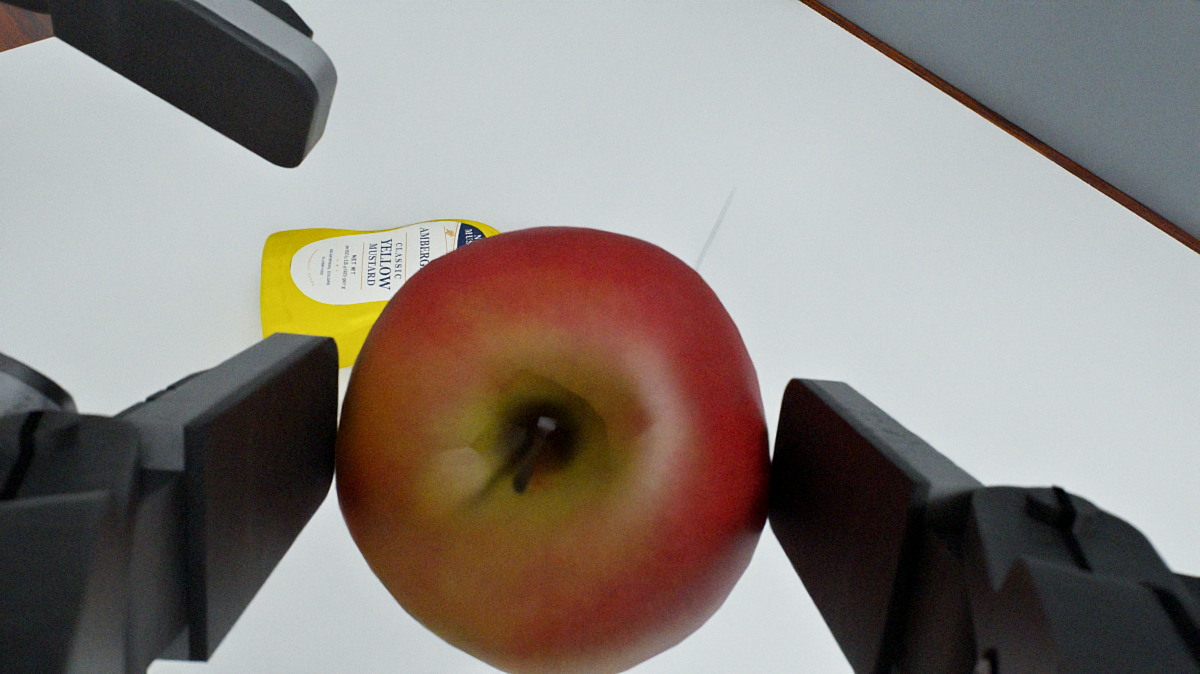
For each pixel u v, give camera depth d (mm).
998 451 483
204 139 561
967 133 678
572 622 79
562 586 78
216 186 536
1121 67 608
